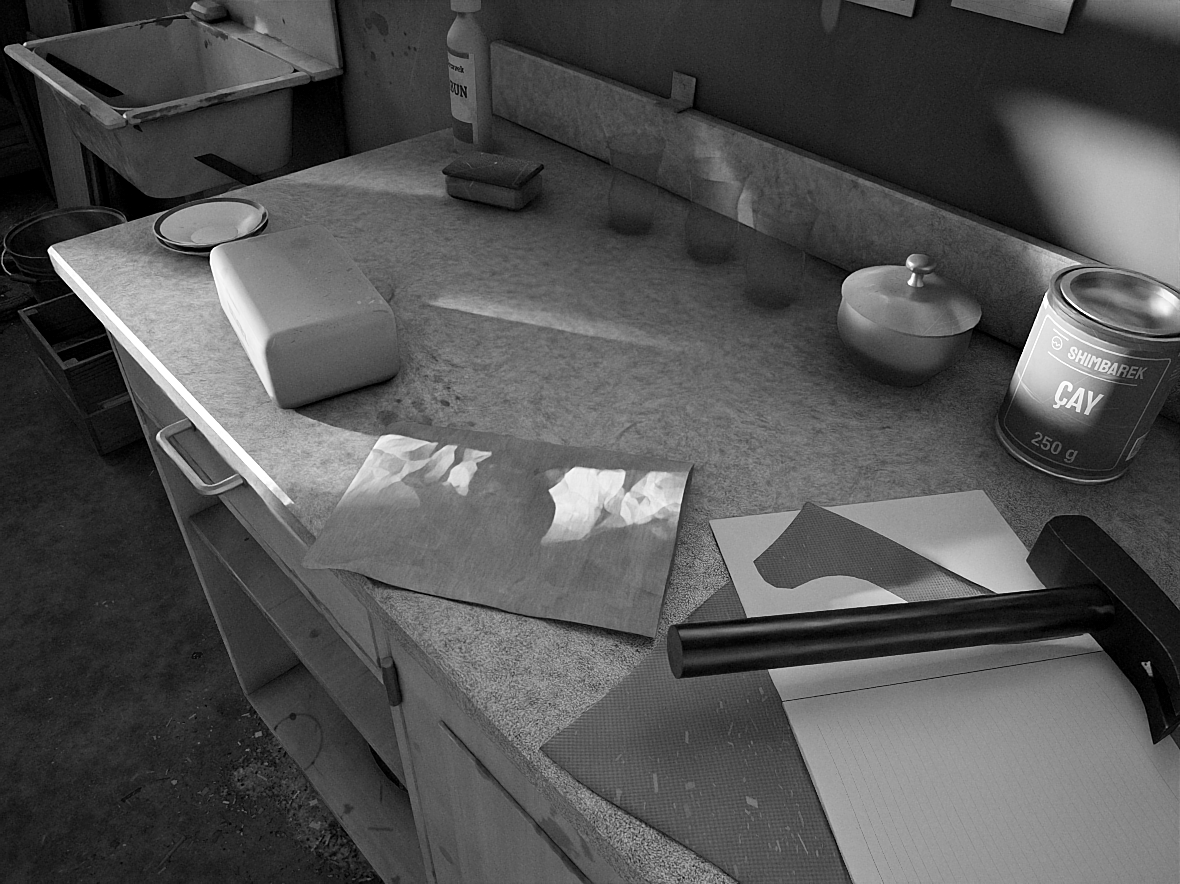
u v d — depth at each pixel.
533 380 0.687
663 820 0.417
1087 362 0.562
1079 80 0.637
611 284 0.804
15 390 2.058
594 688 0.474
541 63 1.019
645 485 0.569
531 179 0.918
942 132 0.731
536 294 0.787
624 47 0.946
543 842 0.554
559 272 0.818
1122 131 0.630
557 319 0.756
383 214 0.900
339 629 0.718
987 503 0.594
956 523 0.578
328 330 0.624
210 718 1.413
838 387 0.692
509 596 0.518
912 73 0.727
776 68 0.820
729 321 0.762
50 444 1.913
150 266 0.807
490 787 0.586
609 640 0.499
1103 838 0.412
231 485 0.730
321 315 0.629
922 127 0.741
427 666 0.502
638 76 0.949
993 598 0.480
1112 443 0.589
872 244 0.802
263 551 1.040
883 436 0.647
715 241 0.875
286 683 1.330
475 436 0.621
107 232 0.856
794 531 0.567
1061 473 0.613
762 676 0.482
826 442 0.640
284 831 1.275
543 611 0.509
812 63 0.791
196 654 1.507
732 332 0.749
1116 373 0.556
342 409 0.652
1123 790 0.431
